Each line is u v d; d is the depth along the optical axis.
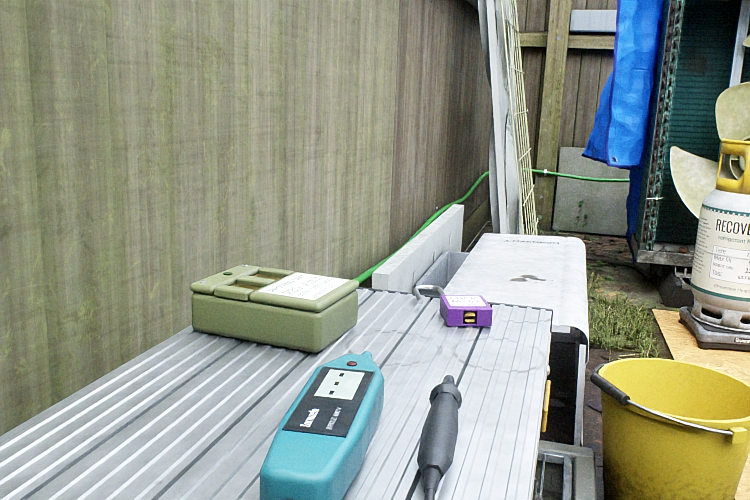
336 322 0.566
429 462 0.363
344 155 1.411
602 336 2.057
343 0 1.300
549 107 3.633
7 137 0.564
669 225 2.794
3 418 0.592
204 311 0.575
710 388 1.249
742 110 2.456
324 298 0.548
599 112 2.914
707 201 2.044
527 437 0.428
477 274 1.647
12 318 0.589
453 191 2.744
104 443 0.403
